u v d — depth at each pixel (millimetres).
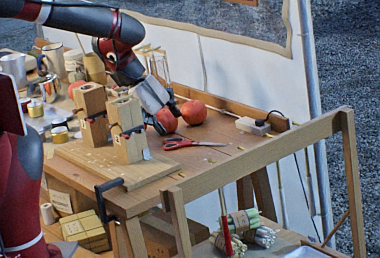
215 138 2701
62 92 3335
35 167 2300
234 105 2818
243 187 2796
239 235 2292
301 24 2492
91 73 3285
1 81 2172
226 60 2963
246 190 2809
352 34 6110
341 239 3603
